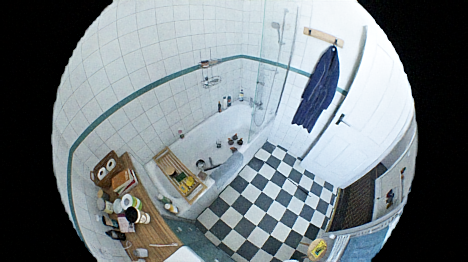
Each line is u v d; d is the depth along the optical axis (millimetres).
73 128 310
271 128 1824
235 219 1224
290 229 1108
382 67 327
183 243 466
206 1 605
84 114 383
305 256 780
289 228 1118
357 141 880
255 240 1053
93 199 375
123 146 783
